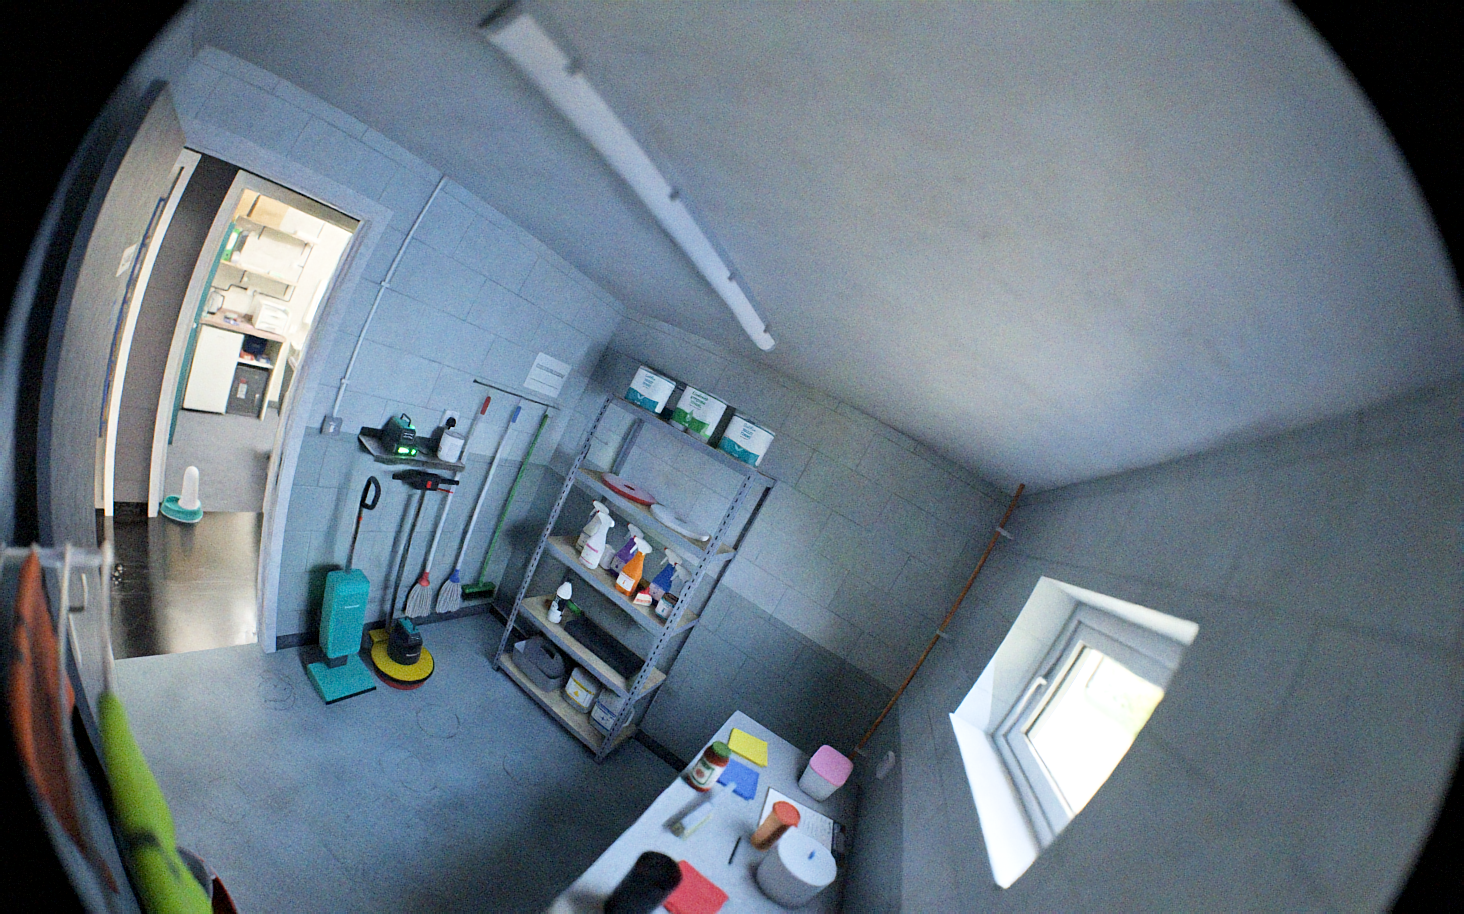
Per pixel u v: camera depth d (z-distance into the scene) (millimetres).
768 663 2391
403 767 1496
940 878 712
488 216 1538
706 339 2513
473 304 1754
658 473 2597
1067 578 1024
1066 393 816
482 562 2719
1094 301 502
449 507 2259
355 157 880
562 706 2422
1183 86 124
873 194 590
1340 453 215
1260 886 121
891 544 2210
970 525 2091
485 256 1656
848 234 752
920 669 2025
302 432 1277
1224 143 138
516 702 2357
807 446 2343
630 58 446
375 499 1464
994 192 437
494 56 470
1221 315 319
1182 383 492
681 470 2554
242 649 1284
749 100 482
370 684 1717
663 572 2320
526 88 578
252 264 2295
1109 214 338
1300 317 201
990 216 488
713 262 1100
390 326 1444
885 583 2216
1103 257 410
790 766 1620
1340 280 113
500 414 2276
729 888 936
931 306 850
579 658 2289
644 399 2224
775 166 635
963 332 874
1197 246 271
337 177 872
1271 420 362
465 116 733
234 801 740
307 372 1195
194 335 1545
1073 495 1249
